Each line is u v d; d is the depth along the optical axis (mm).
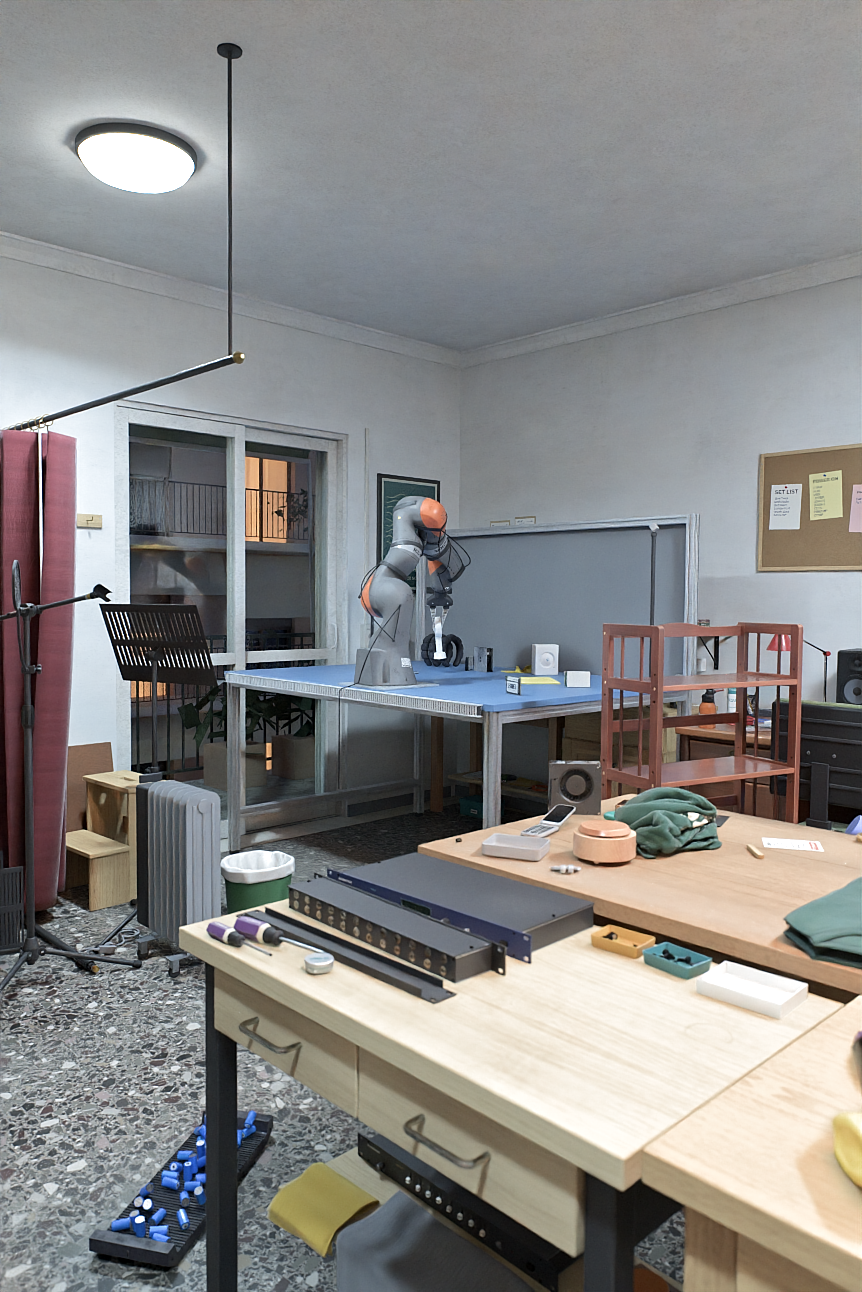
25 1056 2628
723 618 4705
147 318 4501
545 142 3142
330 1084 1311
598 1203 992
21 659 2933
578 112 2946
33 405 4151
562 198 3584
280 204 3661
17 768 3685
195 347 4682
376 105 2914
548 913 1525
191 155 3197
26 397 4128
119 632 3679
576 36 2546
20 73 2750
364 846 4844
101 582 4399
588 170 3347
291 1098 2421
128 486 4500
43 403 4180
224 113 2970
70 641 3683
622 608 4470
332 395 5279
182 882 3210
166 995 3034
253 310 4875
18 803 3697
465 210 3704
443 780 6016
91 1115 2335
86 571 4347
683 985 1346
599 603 4568
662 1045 1166
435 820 5415
